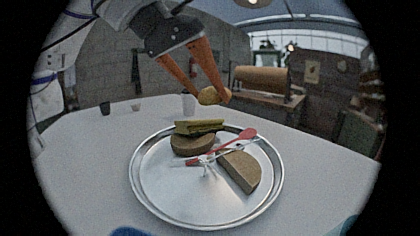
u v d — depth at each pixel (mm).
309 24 1691
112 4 61
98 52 1135
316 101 2189
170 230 120
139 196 144
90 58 1076
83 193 126
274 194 154
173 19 100
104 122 492
